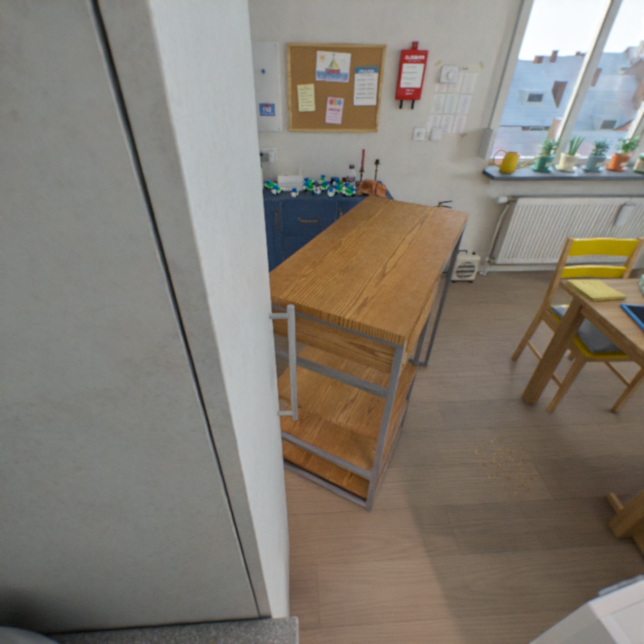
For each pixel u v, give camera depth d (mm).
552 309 1967
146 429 258
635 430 1905
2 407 236
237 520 352
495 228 3032
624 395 1931
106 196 160
